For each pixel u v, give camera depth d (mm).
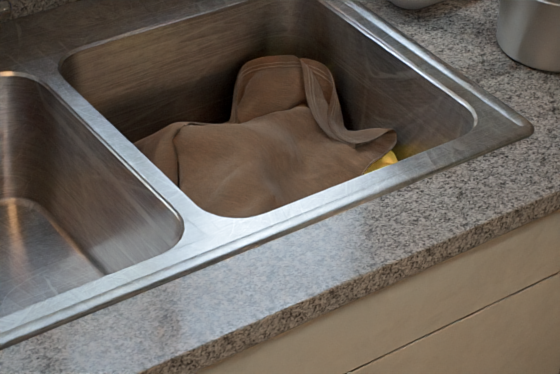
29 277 1581
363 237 1400
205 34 1756
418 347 1559
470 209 1447
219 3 1755
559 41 1637
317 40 1805
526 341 1698
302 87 1778
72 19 1703
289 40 1829
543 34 1636
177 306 1303
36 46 1649
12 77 1605
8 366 1228
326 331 1437
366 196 1448
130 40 1691
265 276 1344
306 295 1325
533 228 1570
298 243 1387
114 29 1690
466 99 1609
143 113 1756
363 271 1358
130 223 1502
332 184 1674
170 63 1744
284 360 1420
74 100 1563
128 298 1308
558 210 1581
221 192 1605
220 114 1835
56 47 1650
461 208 1447
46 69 1611
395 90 1701
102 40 1669
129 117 1746
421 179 1483
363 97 1757
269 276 1344
